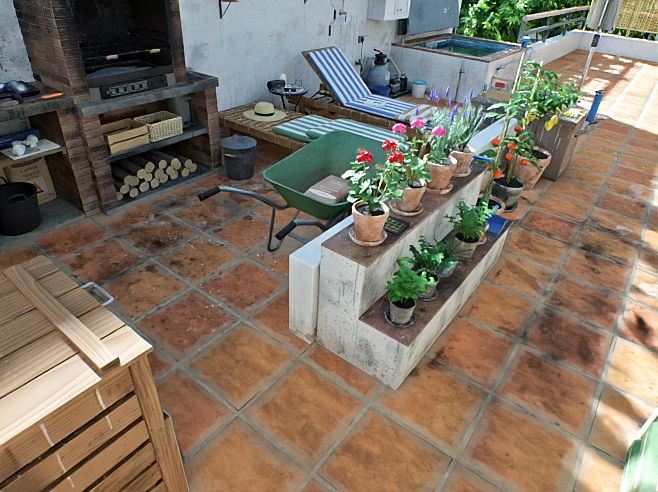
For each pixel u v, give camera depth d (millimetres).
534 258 3017
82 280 2575
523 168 3776
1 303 1222
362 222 1864
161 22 3098
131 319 2331
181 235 3030
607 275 2894
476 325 2431
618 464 1775
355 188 1757
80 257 2760
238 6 4132
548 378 2141
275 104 5041
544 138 4007
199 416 1872
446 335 2355
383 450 1786
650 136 5473
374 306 2043
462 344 2306
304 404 1951
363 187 1742
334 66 4823
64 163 2984
